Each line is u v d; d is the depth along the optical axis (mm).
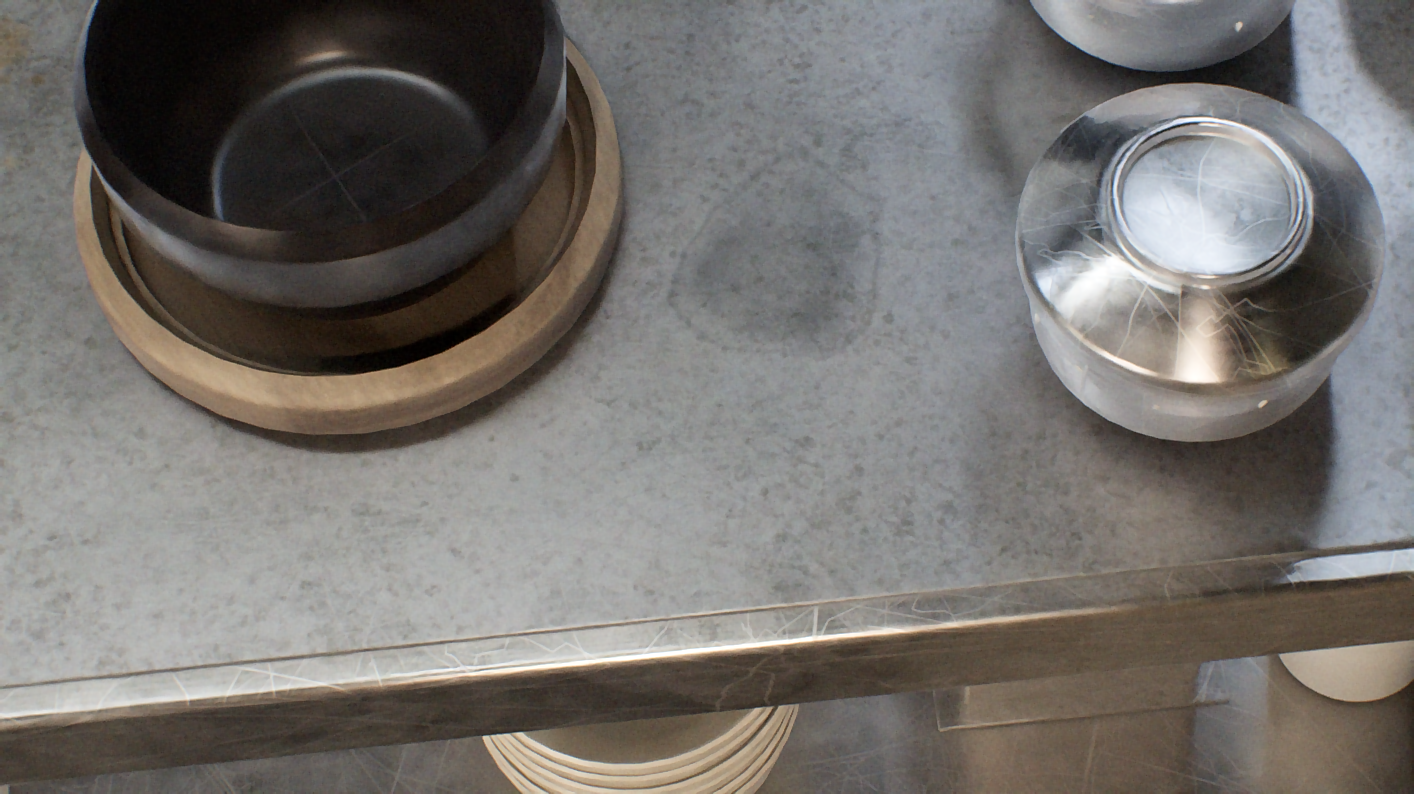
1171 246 857
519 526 897
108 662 878
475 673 876
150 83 920
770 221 951
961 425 911
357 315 900
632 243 948
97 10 889
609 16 995
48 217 960
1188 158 872
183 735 888
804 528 894
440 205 852
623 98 977
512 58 924
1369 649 1196
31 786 1241
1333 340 854
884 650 886
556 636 881
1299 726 1238
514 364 910
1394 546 888
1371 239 868
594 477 905
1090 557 886
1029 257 870
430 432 915
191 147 939
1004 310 931
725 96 977
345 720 890
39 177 968
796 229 949
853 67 981
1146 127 879
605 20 994
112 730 880
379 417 901
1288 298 851
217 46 944
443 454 911
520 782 1169
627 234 950
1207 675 1247
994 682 912
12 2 1005
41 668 878
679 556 891
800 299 936
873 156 963
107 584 891
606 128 942
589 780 1124
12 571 895
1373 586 883
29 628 885
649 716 908
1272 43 981
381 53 960
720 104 975
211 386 899
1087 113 896
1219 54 953
